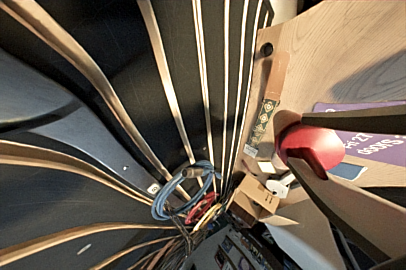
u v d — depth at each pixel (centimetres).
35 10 5.8
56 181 8.0
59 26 5.7
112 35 6.8
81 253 12.8
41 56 5.6
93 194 10.5
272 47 20.0
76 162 9.0
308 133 6.2
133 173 13.8
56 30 6.2
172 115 15.7
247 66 26.1
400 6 12.8
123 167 12.1
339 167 22.6
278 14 29.7
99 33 6.4
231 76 22.7
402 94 14.6
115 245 16.8
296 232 52.9
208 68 16.7
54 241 10.3
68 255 11.8
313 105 21.7
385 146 17.4
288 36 18.2
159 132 15.2
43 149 7.5
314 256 45.1
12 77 5.3
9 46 5.3
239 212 118.7
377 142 17.5
